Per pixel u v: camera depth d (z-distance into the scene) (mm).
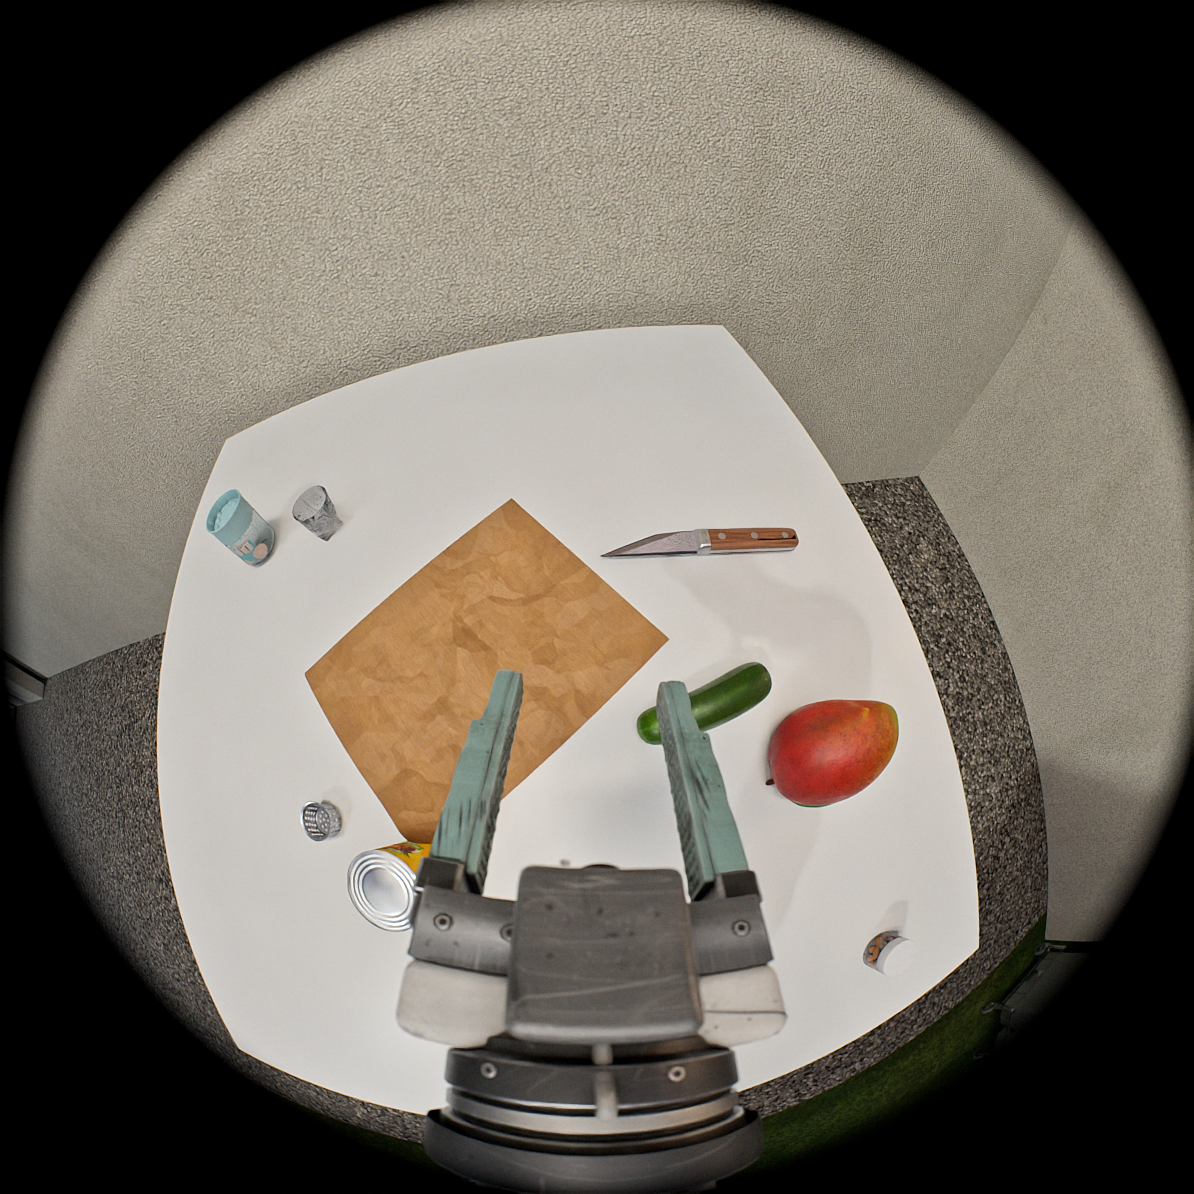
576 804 368
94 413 333
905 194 443
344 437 589
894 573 1434
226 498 410
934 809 346
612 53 220
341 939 272
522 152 398
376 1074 169
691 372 662
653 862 342
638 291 726
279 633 433
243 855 296
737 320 829
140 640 1181
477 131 337
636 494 532
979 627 1329
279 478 553
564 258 624
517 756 386
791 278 719
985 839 919
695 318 812
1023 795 969
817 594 473
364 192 371
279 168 235
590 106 329
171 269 254
